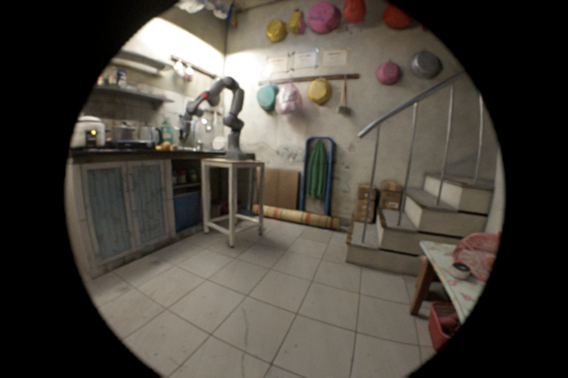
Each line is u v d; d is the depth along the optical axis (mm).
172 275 1178
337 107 1976
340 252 1634
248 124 2533
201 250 1529
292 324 887
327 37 1966
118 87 1239
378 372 633
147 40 1479
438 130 1736
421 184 1886
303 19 2017
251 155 2497
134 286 1022
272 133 2425
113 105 1368
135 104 1546
